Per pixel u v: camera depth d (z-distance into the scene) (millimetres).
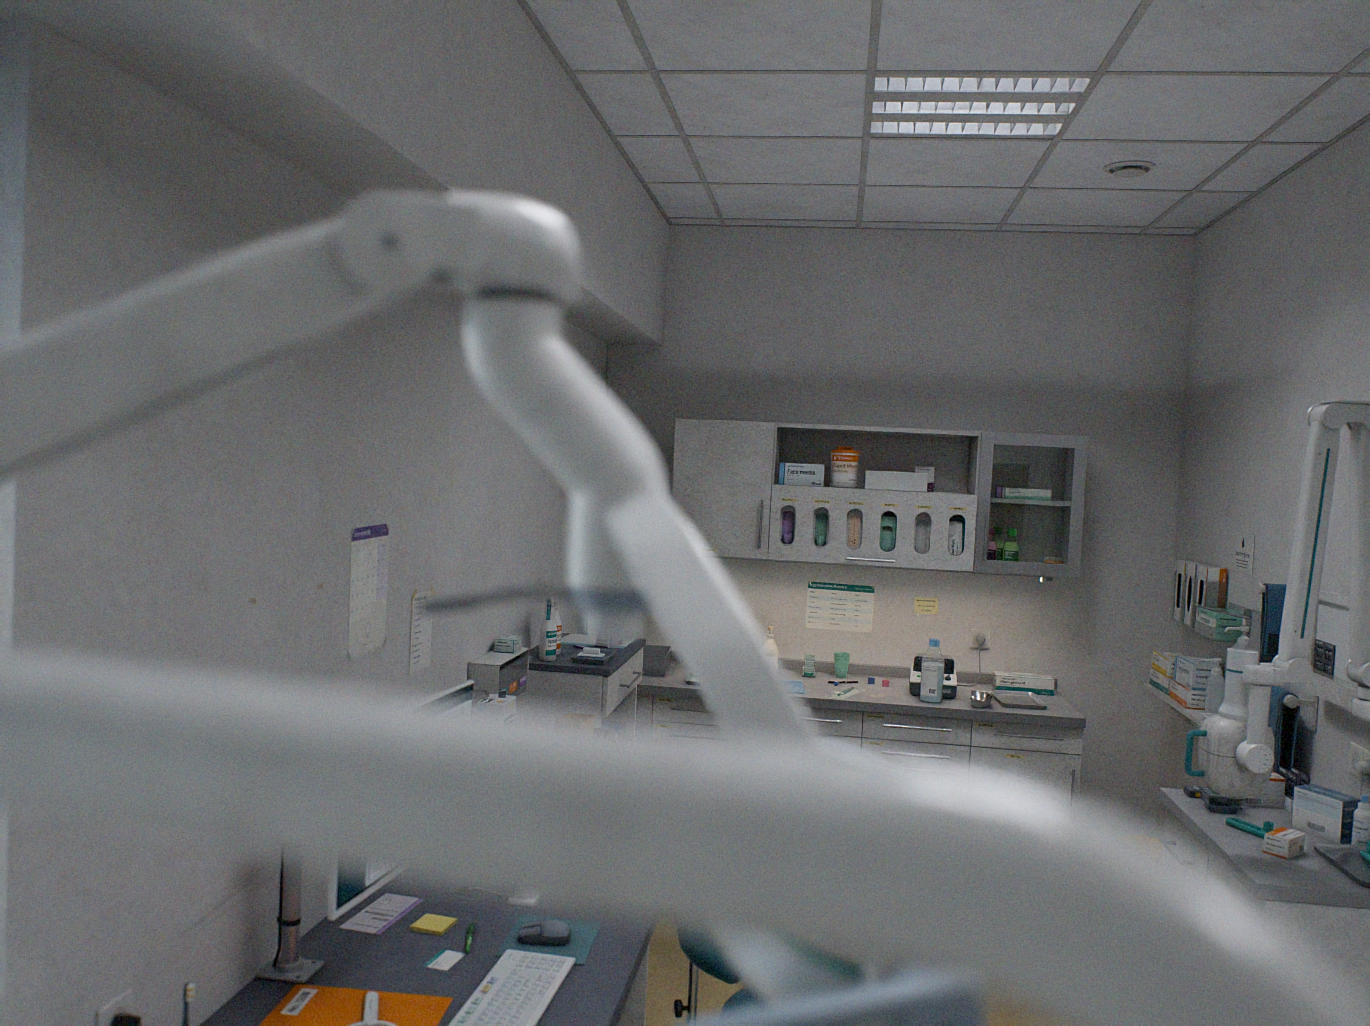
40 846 1551
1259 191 3974
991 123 3494
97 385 554
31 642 1513
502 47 2561
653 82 3183
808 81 3112
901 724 4403
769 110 3380
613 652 3951
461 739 249
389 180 2234
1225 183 3912
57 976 1599
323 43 1705
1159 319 4763
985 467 4564
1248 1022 196
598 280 3681
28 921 1533
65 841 1602
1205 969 199
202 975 1984
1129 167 3744
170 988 1886
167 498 1807
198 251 1855
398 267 586
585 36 2862
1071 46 2765
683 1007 2440
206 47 1529
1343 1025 198
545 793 236
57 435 552
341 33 1763
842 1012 486
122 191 1651
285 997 2084
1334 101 3044
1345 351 3245
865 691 4609
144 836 1792
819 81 3107
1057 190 4127
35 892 1545
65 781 272
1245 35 2638
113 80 1616
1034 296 4833
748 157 3901
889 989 493
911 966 220
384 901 2572
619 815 230
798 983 558
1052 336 4828
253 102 1766
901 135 3563
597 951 2367
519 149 2736
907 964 220
